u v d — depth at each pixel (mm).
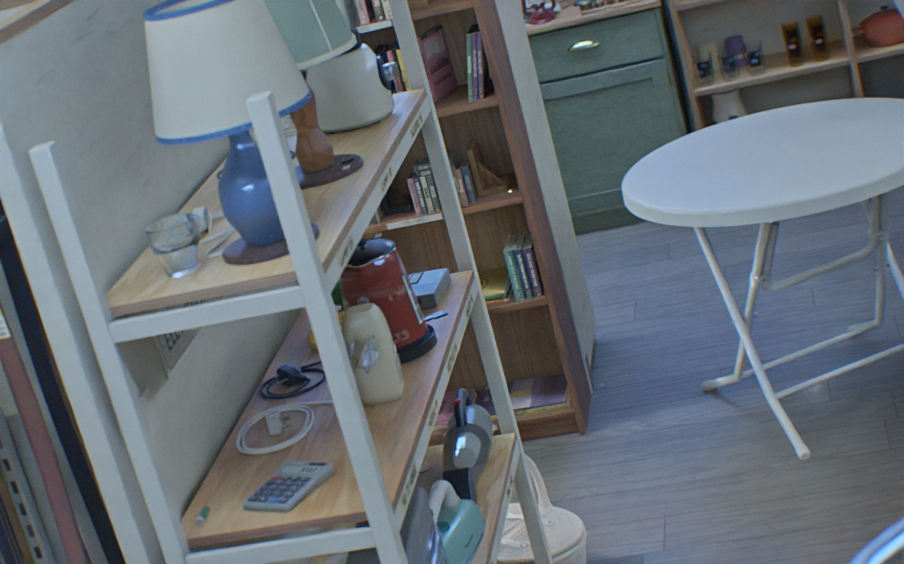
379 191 3080
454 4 4668
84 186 2860
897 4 4934
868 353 5031
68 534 2973
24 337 3152
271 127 2531
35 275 2677
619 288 6111
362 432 2676
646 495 4567
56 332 2705
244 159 2727
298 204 2566
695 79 6713
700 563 4157
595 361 5535
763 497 4383
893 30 6370
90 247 2836
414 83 3654
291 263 2680
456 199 3736
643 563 4232
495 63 4711
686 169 4747
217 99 2613
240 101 2614
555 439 5056
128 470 2813
